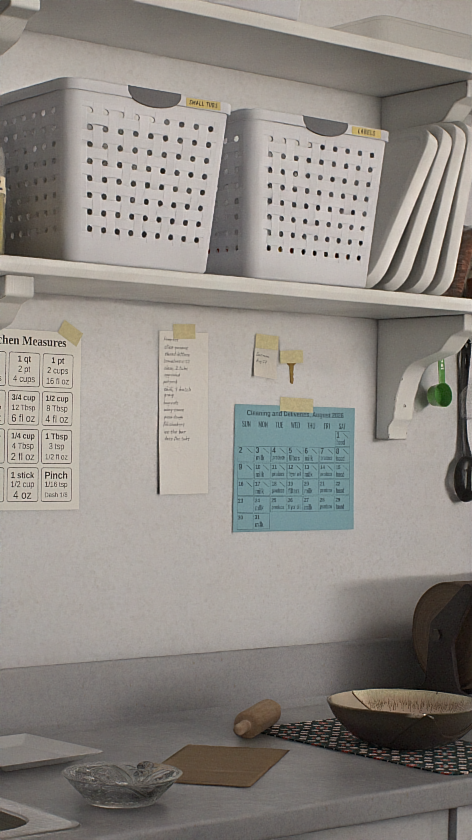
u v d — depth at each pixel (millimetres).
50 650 2651
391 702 2659
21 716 2593
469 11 3228
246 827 2079
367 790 2230
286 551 2949
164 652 2787
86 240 2379
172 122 2451
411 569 3137
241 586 2887
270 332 2925
